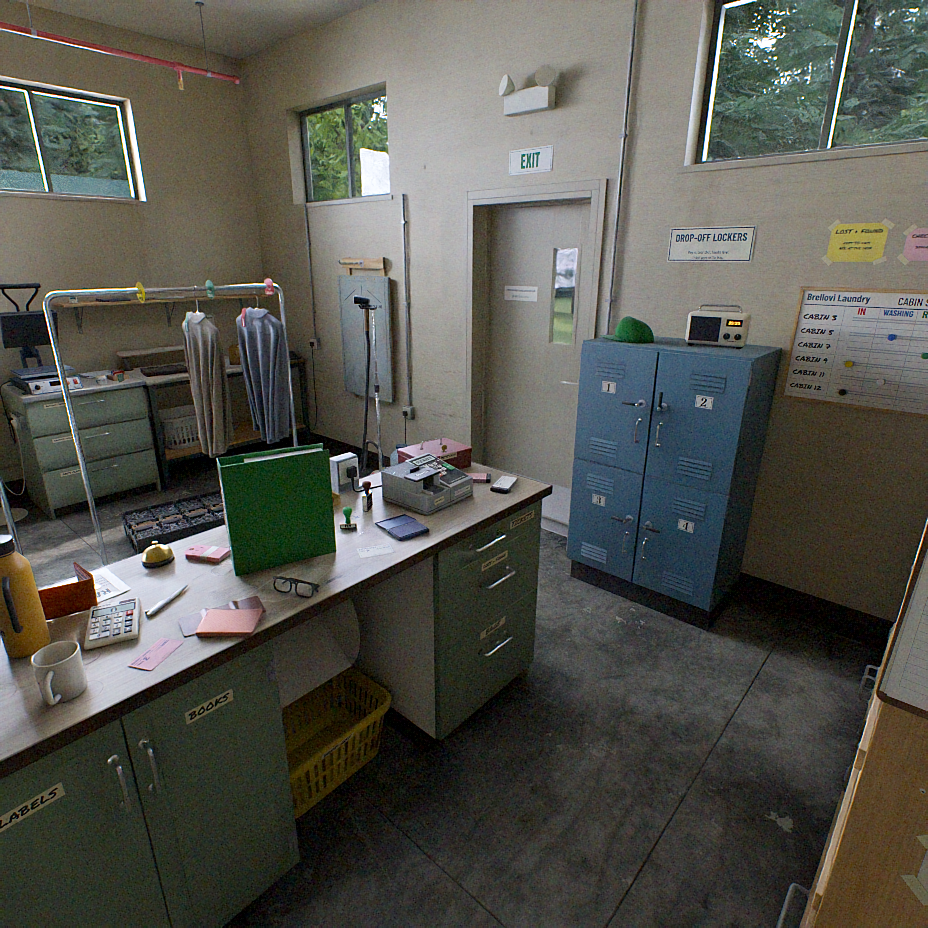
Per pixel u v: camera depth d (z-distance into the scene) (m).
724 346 2.698
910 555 2.550
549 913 1.629
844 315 2.482
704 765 2.104
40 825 1.096
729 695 2.440
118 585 1.529
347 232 4.485
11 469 4.292
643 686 2.490
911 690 0.765
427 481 1.972
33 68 3.881
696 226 2.800
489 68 3.328
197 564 1.638
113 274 4.501
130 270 4.583
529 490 2.161
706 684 2.503
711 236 2.763
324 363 5.112
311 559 1.666
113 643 1.299
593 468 3.005
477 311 3.883
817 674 2.564
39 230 4.099
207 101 4.724
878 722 0.828
